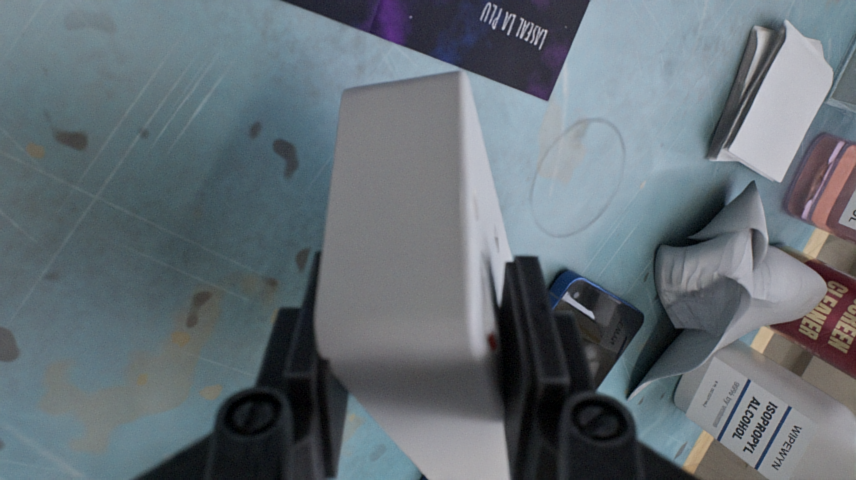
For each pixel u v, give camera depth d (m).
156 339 0.205
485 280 0.124
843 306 0.360
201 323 0.212
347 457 0.278
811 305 0.367
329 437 0.118
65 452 0.205
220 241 0.203
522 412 0.114
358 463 0.284
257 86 0.188
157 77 0.172
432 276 0.113
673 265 0.326
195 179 0.190
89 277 0.185
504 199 0.262
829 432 0.347
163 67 0.172
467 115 0.136
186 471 0.101
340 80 0.201
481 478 0.177
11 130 0.159
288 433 0.101
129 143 0.176
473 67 0.225
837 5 0.333
